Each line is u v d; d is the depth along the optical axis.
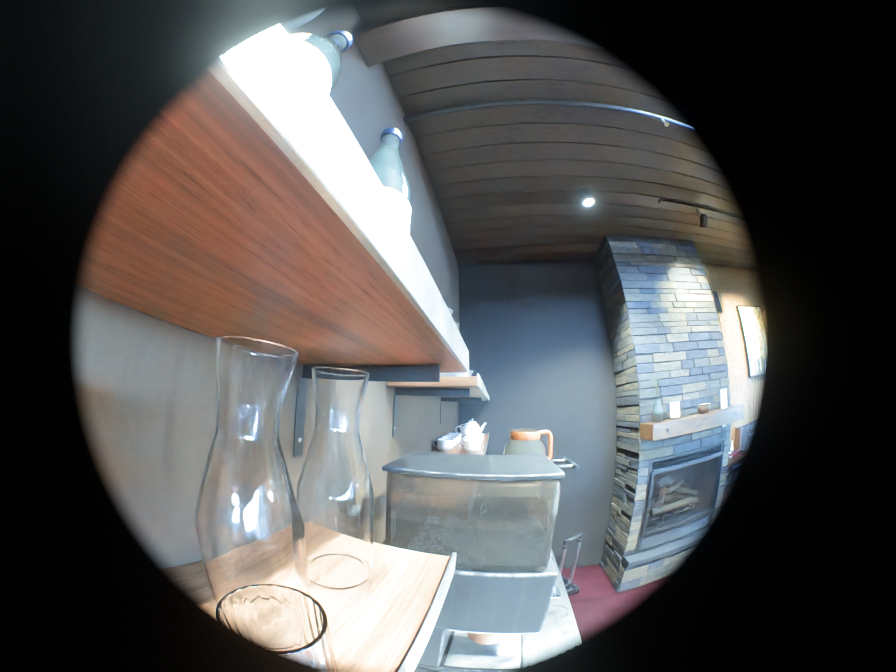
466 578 0.339
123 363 0.139
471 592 0.326
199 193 0.055
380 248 0.099
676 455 1.179
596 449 1.763
